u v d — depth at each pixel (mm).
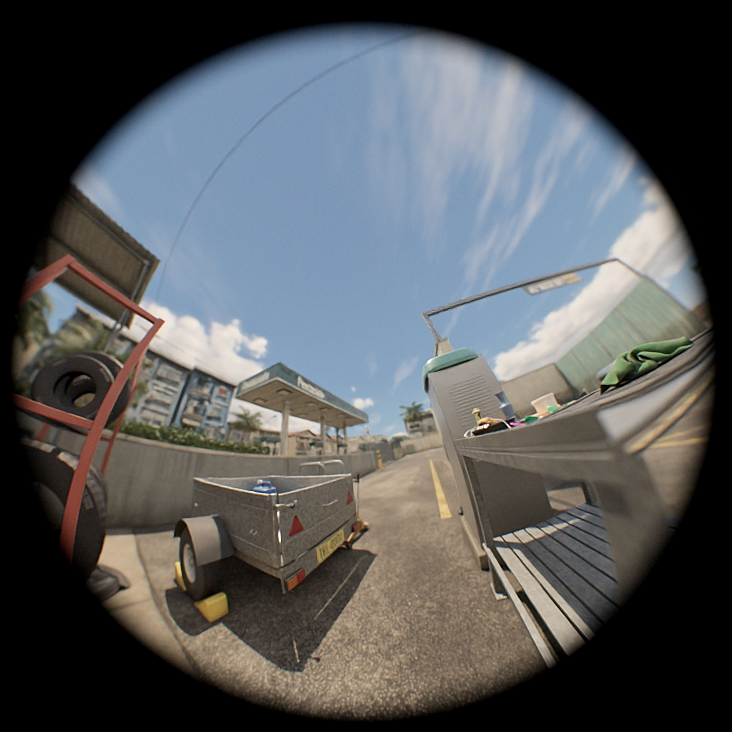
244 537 514
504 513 548
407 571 586
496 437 263
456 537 797
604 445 55
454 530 896
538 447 142
